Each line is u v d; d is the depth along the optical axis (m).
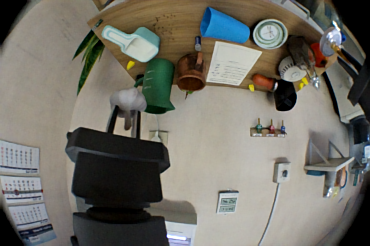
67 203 0.418
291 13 0.080
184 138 0.458
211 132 0.450
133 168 0.093
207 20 0.185
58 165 0.435
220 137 0.442
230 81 0.424
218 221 0.360
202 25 0.197
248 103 0.456
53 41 0.258
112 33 0.173
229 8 0.142
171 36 0.245
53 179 0.366
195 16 0.179
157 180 0.097
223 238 0.331
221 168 0.414
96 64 0.661
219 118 0.459
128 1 0.129
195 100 0.488
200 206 0.388
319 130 0.357
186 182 0.419
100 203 0.055
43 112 0.335
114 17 0.163
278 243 0.242
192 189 0.409
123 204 0.063
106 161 0.082
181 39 0.254
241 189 0.382
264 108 0.442
